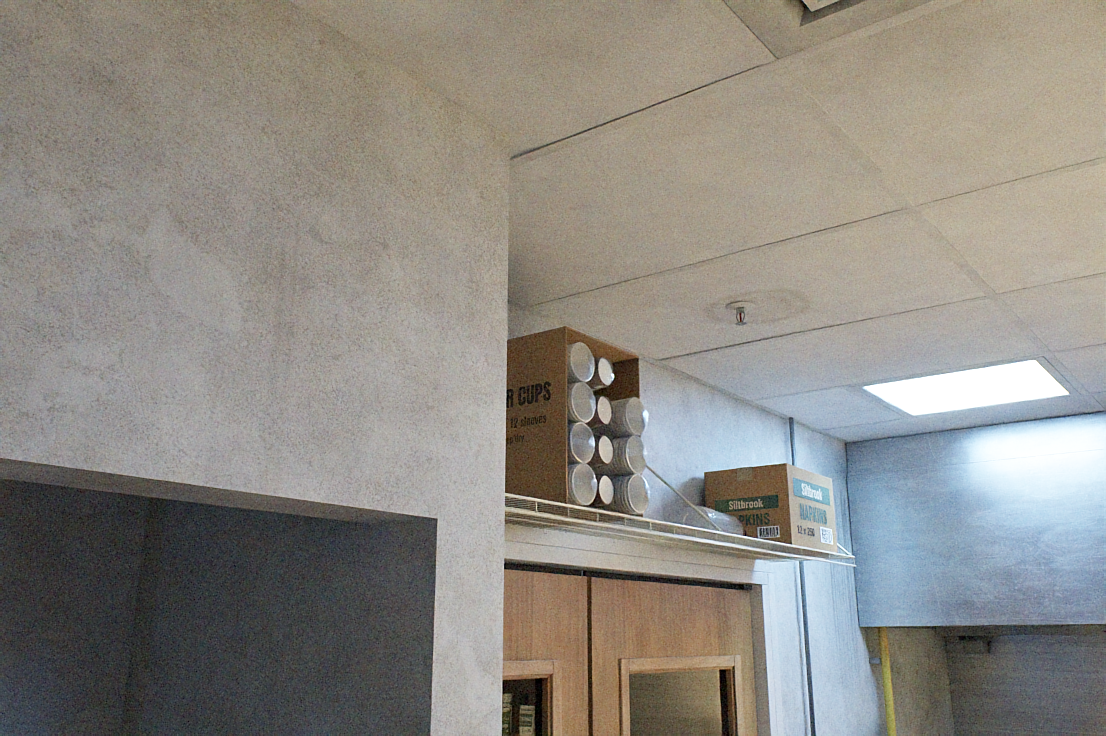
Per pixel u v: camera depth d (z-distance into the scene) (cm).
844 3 125.7
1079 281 223.1
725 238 199.2
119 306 99.3
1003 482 360.5
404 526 134.4
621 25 130.4
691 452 297.5
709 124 155.2
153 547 171.3
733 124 155.2
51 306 93.7
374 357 126.6
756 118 153.4
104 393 96.4
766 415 346.1
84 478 98.7
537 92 146.5
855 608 382.1
